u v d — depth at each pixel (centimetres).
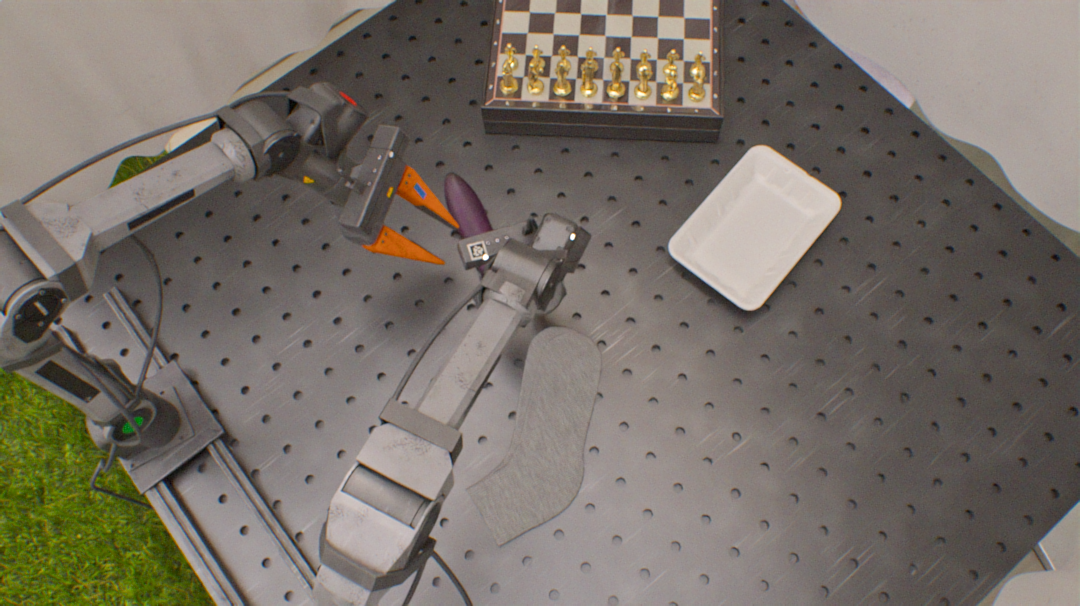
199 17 123.8
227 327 124.9
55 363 89.5
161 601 190.9
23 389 214.4
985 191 128.0
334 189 102.6
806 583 110.0
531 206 129.8
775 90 135.3
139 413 104.3
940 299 122.4
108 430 102.3
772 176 128.3
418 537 78.9
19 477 206.7
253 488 114.7
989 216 126.6
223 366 122.9
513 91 128.6
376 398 120.5
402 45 140.8
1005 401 117.1
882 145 131.3
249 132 90.7
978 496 112.9
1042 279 122.9
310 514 115.3
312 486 116.6
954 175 129.1
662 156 132.1
